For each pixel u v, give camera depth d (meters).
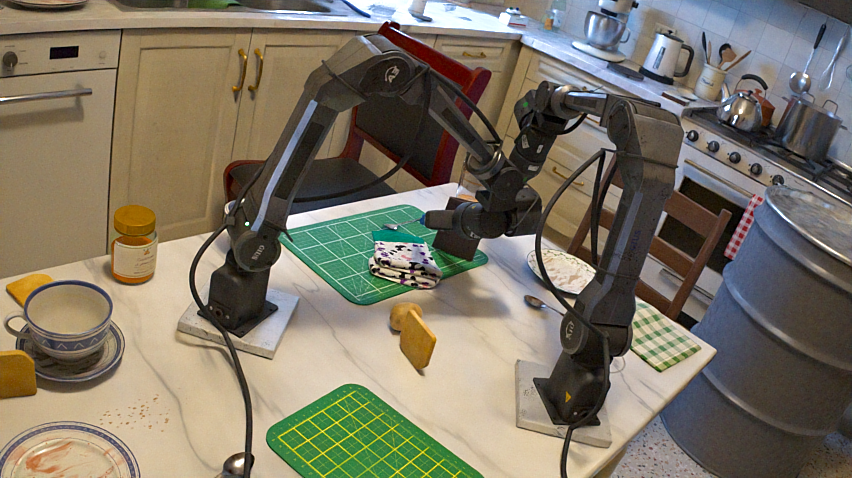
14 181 1.687
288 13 2.164
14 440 0.625
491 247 1.355
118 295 0.910
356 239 1.231
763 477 2.024
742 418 1.980
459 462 0.815
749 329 1.942
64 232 1.896
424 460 0.803
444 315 1.098
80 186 1.864
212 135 2.149
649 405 1.026
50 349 0.715
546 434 0.907
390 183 2.980
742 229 2.518
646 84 2.845
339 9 2.442
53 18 1.541
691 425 2.130
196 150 2.126
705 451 2.087
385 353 0.971
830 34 2.667
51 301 0.779
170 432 0.730
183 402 0.776
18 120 1.609
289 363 0.895
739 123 2.571
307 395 0.851
